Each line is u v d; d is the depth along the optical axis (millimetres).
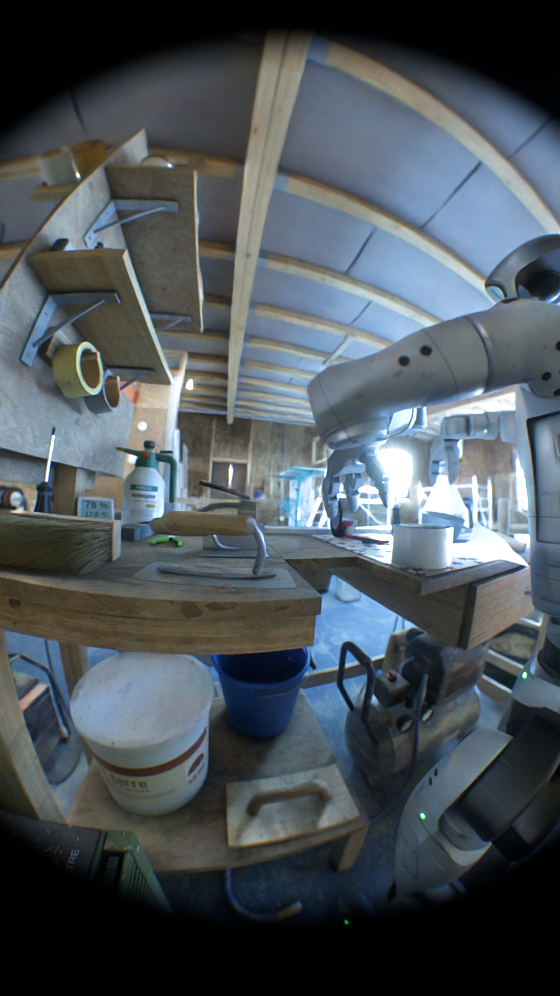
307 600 224
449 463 520
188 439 5525
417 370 140
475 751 118
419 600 394
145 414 1987
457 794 98
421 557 322
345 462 367
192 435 5517
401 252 1180
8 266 937
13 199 510
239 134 543
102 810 183
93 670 352
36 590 151
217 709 550
